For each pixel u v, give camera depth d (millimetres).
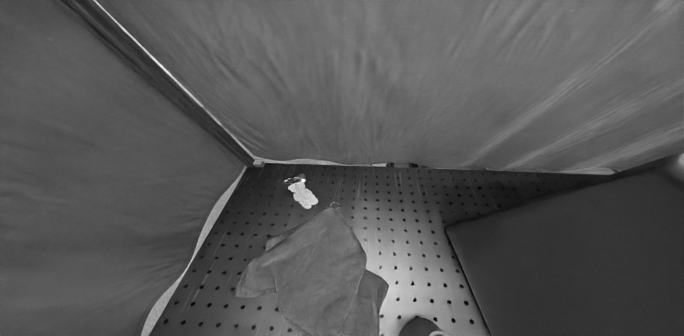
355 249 294
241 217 349
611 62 203
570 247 142
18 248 146
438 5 158
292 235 303
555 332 158
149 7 172
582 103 251
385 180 407
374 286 257
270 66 223
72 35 167
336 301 250
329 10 167
